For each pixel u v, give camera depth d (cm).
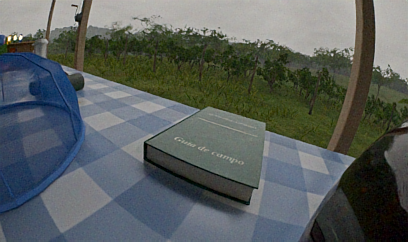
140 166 16.6
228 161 16.4
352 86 49.4
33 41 166.4
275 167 20.6
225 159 16.7
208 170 14.5
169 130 21.0
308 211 12.3
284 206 13.4
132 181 14.1
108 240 7.4
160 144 17.3
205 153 17.3
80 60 137.9
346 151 52.0
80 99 31.3
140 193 13.0
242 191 13.8
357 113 47.5
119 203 11.1
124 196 12.1
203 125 24.6
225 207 13.2
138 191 13.1
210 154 17.2
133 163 16.8
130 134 22.7
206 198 14.0
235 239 9.7
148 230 9.5
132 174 15.1
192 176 15.7
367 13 34.3
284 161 22.4
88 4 119.4
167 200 13.0
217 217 11.9
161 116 31.7
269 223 11.3
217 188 14.8
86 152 16.0
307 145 29.2
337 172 19.5
